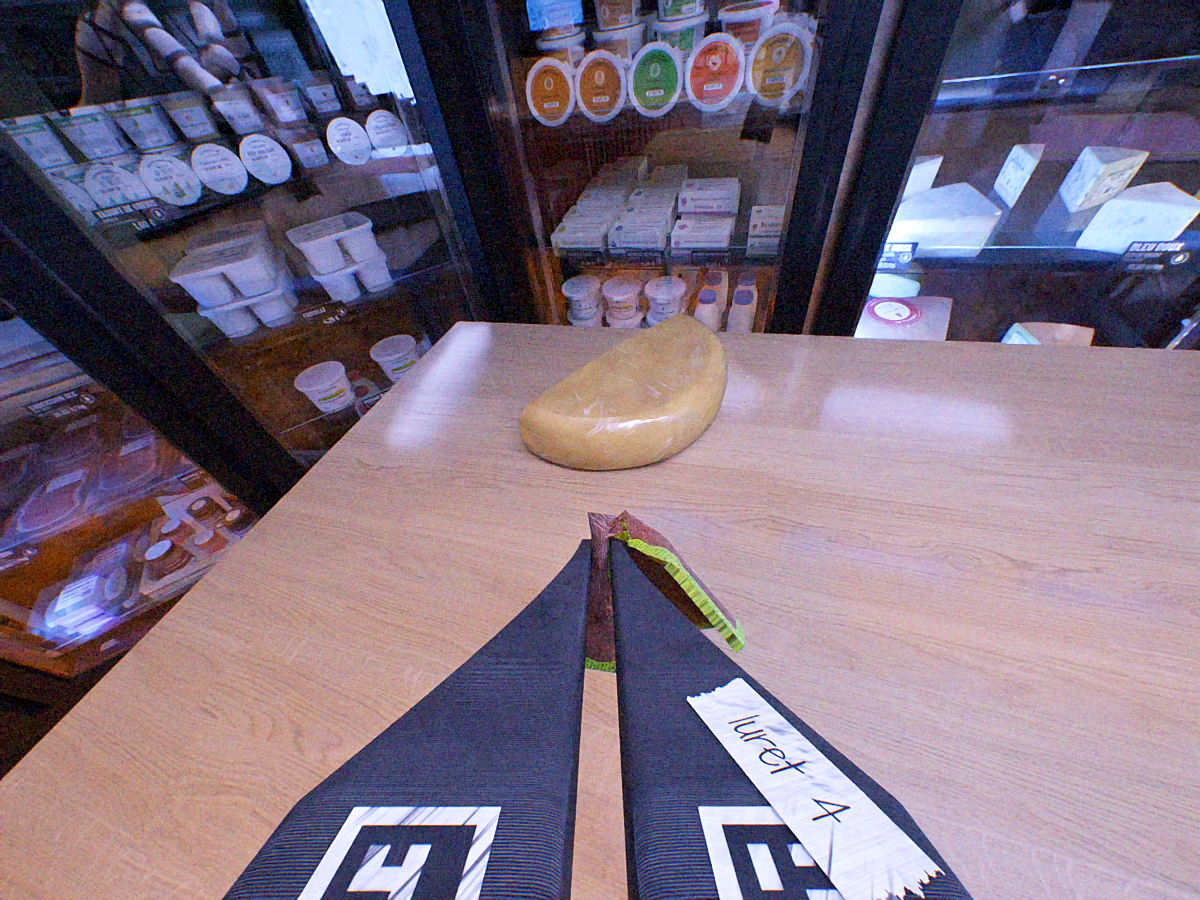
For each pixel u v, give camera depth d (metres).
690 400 0.434
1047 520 0.370
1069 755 0.260
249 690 0.344
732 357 0.597
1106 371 0.492
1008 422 0.454
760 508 0.413
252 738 0.319
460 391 0.613
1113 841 0.233
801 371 0.557
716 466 0.457
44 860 0.280
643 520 0.418
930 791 0.255
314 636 0.371
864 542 0.375
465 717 0.067
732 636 0.135
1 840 0.291
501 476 0.483
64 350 0.642
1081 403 0.462
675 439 0.437
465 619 0.366
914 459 0.434
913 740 0.274
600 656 0.163
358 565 0.419
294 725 0.322
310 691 0.338
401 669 0.342
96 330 0.660
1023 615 0.319
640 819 0.051
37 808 0.302
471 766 0.058
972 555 0.356
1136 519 0.362
